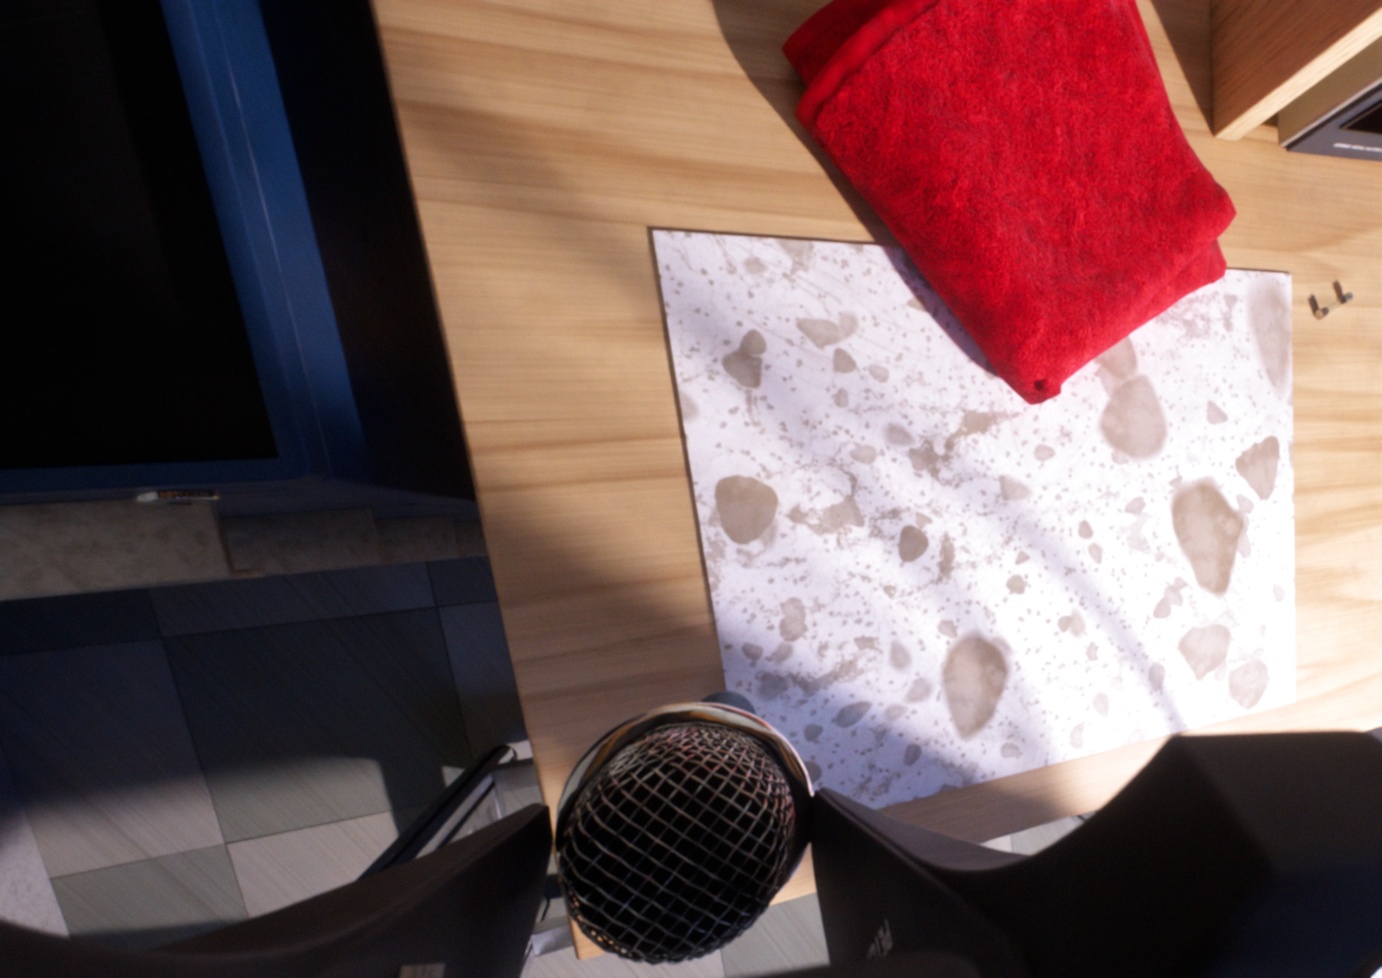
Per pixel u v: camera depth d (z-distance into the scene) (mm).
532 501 294
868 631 359
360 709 992
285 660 953
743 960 1265
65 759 878
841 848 115
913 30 301
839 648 354
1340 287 462
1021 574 391
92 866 900
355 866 1013
